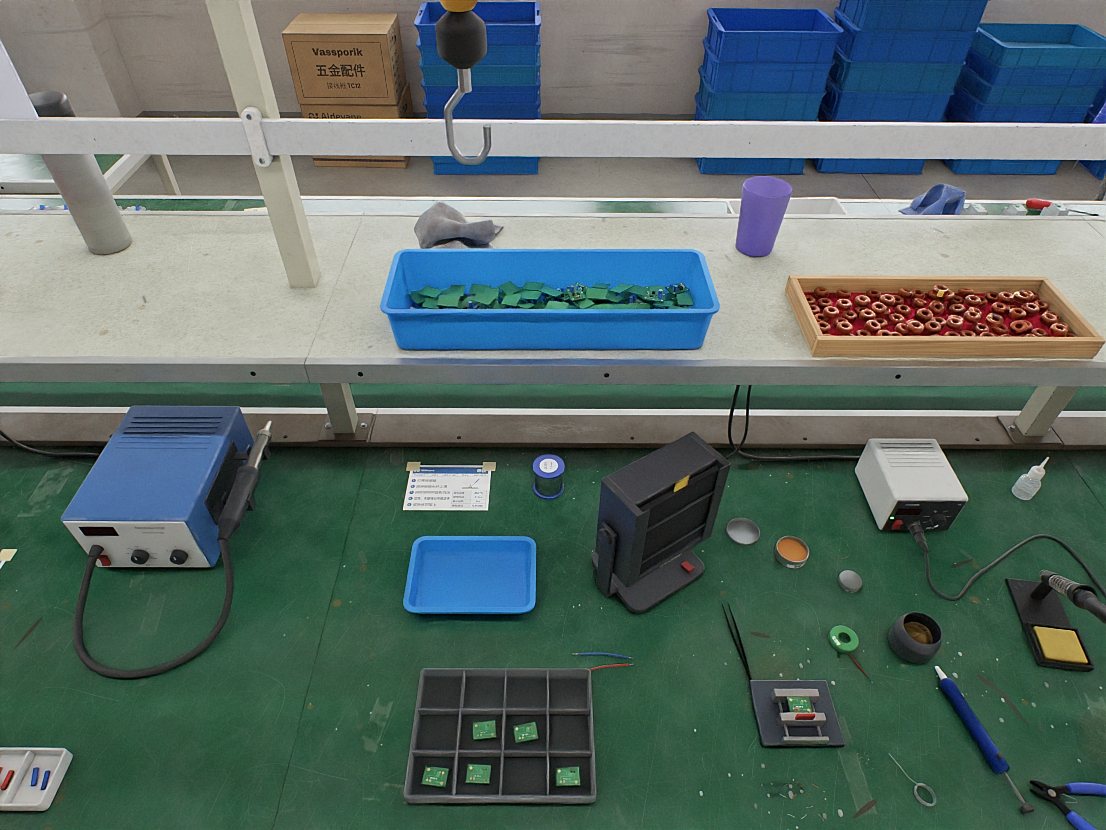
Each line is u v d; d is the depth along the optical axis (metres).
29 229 1.226
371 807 0.876
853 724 0.954
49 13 3.597
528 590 1.082
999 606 1.087
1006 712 0.967
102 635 1.042
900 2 3.303
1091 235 1.235
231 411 1.195
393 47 3.580
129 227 1.233
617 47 3.932
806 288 1.084
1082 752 0.929
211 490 1.098
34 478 1.262
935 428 1.352
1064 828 0.864
